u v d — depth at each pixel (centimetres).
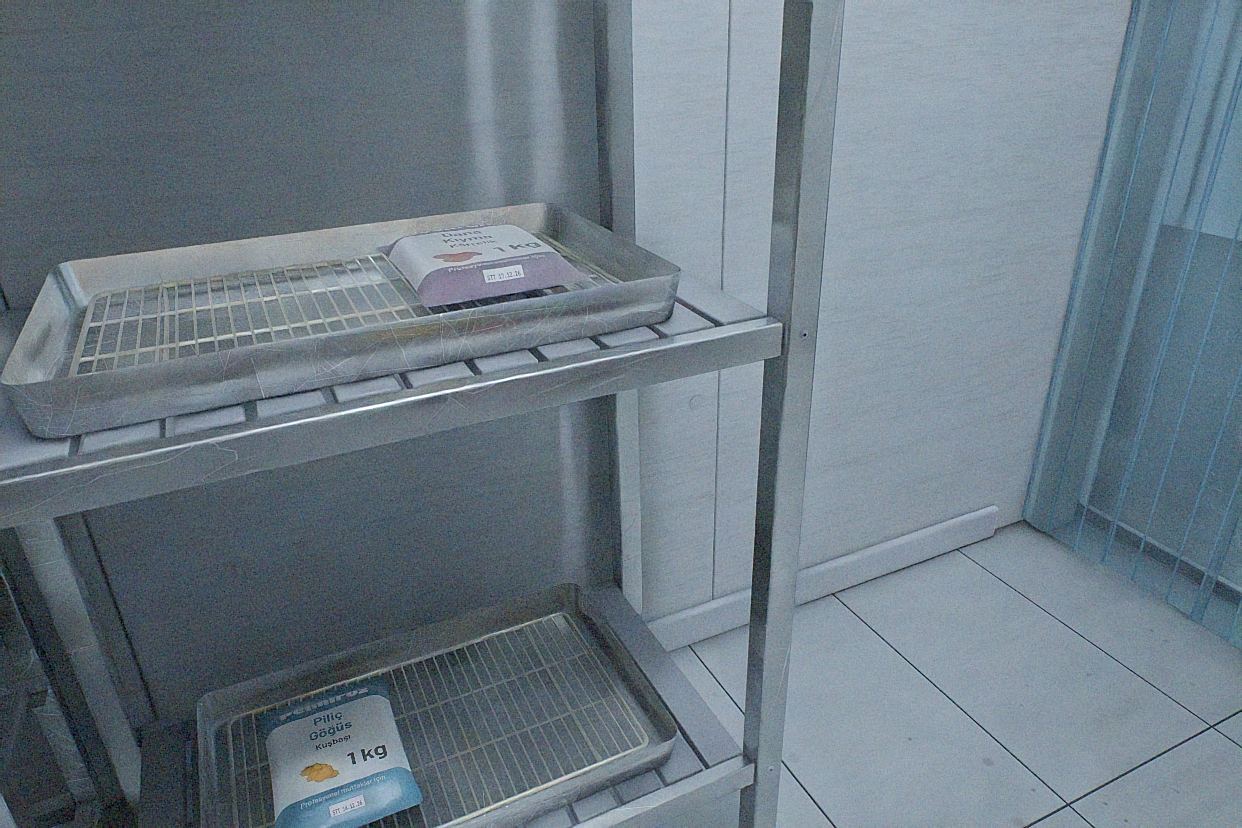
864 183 123.7
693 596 142.5
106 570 98.5
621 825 91.7
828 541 151.9
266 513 104.2
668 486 130.5
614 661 111.6
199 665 108.4
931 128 125.0
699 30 103.6
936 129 125.5
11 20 75.6
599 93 97.9
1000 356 152.2
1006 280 145.0
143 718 107.9
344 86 89.2
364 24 87.7
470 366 68.7
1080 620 147.9
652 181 108.9
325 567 110.6
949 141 127.5
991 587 156.5
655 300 71.8
